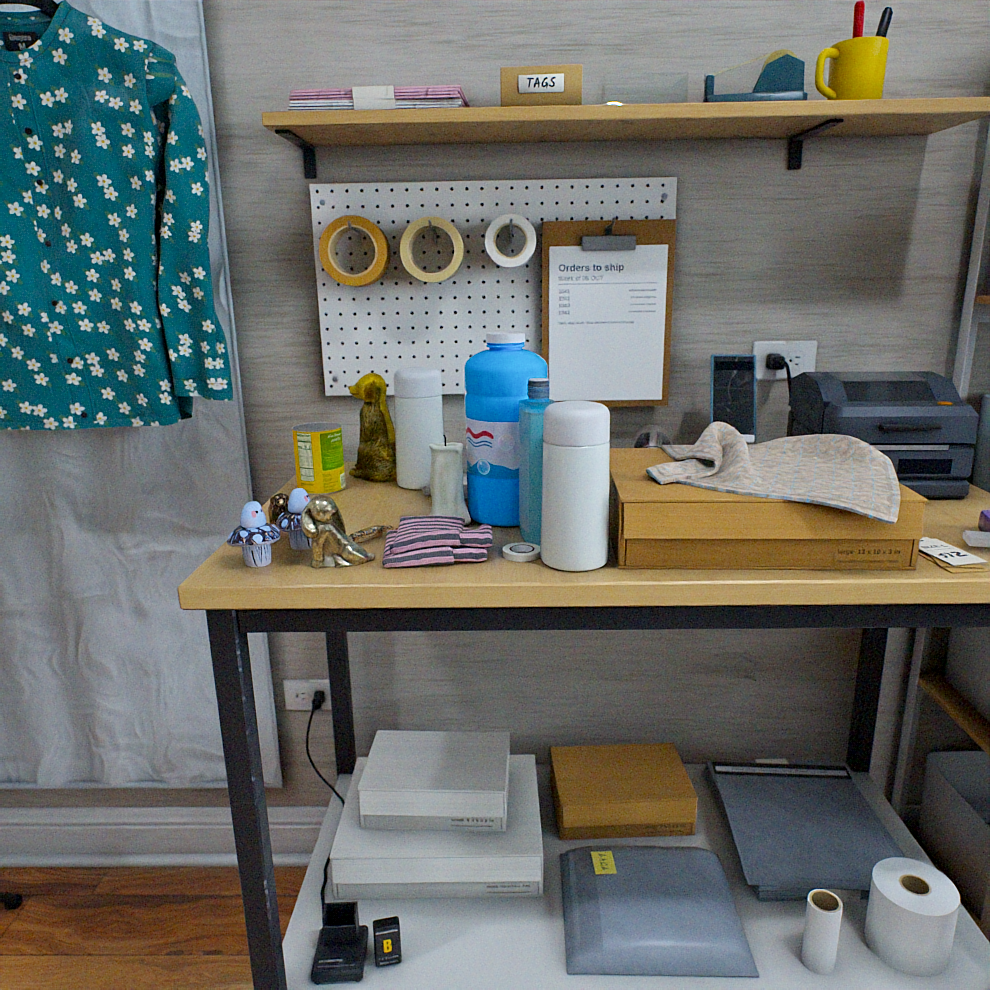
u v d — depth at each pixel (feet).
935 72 4.228
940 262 4.496
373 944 3.854
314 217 4.418
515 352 3.352
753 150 4.348
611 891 3.966
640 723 5.348
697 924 3.765
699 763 5.428
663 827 4.534
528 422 3.093
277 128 3.806
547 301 4.453
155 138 3.934
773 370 4.658
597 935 3.732
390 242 4.448
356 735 5.408
